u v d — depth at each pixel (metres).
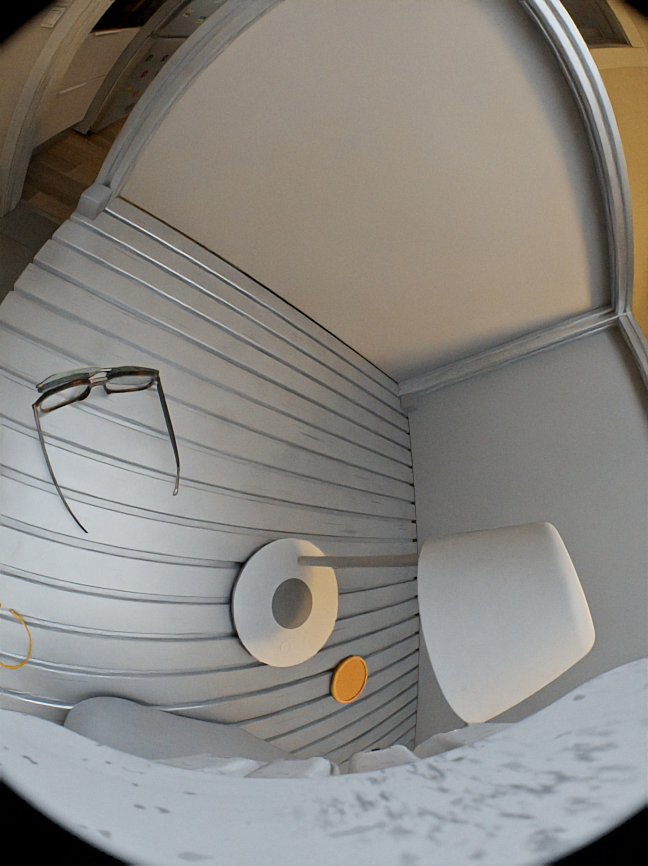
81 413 0.251
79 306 0.266
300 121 0.270
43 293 0.227
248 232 0.429
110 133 0.985
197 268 0.423
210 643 0.275
